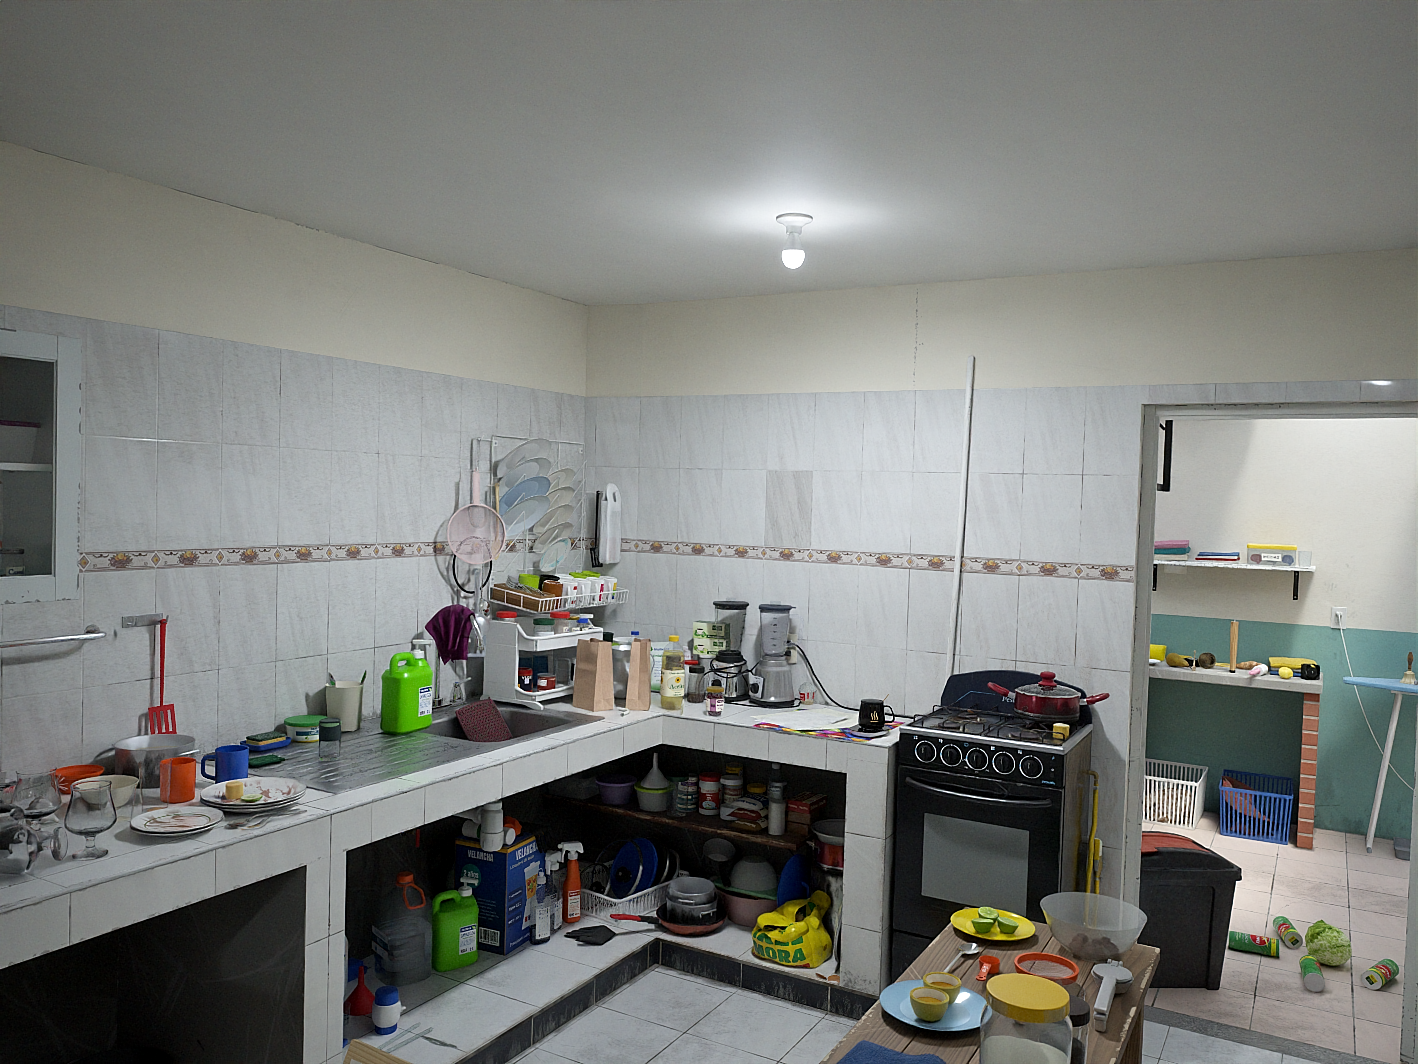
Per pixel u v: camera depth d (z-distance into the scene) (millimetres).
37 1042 2786
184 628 3095
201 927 2785
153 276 2970
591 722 3756
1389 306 3291
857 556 4144
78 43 2023
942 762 3489
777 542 4309
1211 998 3842
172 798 2666
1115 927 3705
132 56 2078
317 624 3503
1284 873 5199
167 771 2663
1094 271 3707
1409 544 5738
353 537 3617
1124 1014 1917
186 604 3098
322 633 3522
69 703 2820
